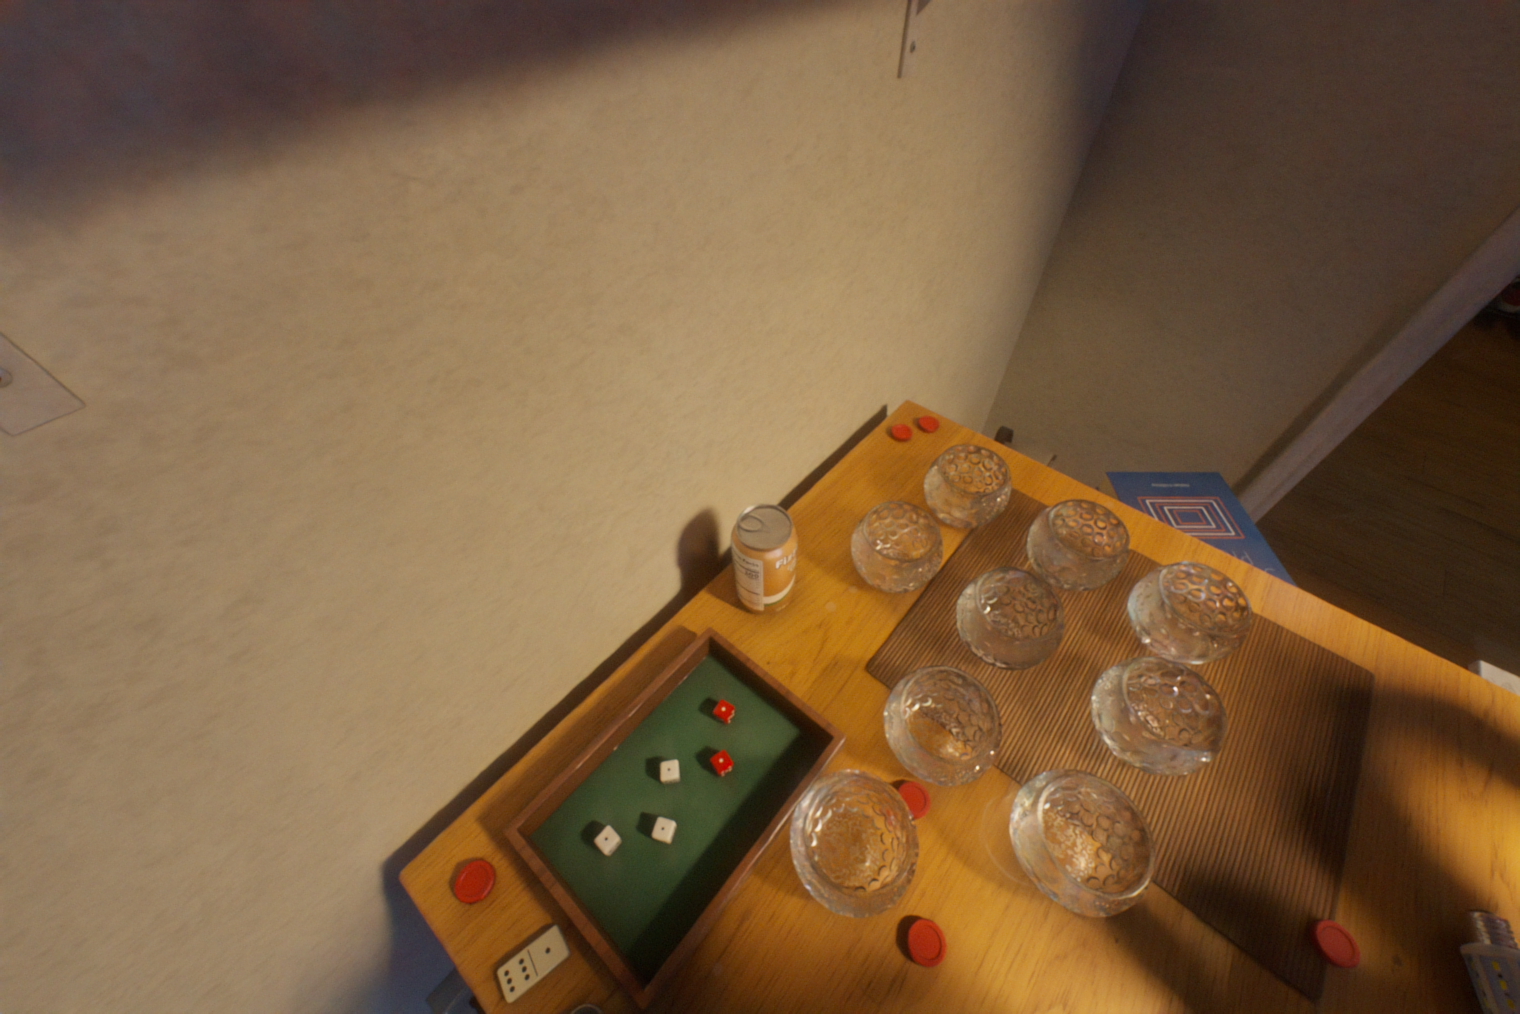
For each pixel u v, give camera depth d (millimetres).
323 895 452
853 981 419
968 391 1232
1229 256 996
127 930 336
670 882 454
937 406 1104
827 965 424
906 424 808
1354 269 905
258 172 219
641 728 531
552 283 339
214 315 230
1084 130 956
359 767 413
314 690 352
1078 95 853
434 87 248
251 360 246
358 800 429
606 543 507
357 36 222
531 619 480
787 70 396
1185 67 893
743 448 610
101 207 194
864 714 544
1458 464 1796
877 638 595
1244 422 1135
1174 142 954
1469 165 773
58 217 188
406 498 335
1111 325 1188
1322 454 1074
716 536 663
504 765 559
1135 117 967
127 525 242
